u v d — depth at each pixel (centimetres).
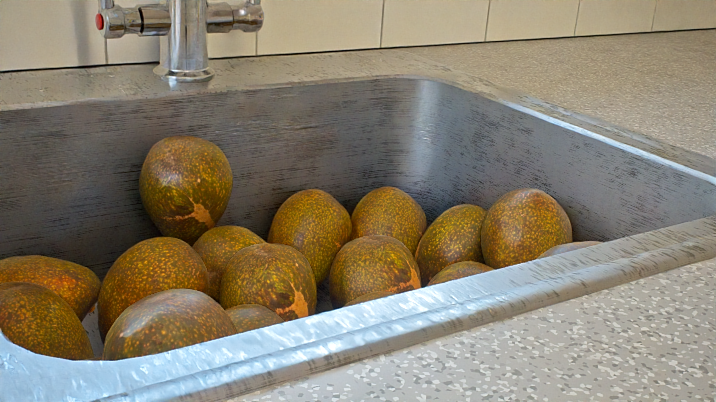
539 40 105.6
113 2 68.9
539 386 33.0
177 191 64.7
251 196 76.4
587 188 67.5
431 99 81.8
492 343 35.9
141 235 71.6
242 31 76.5
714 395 33.3
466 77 81.9
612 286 41.7
